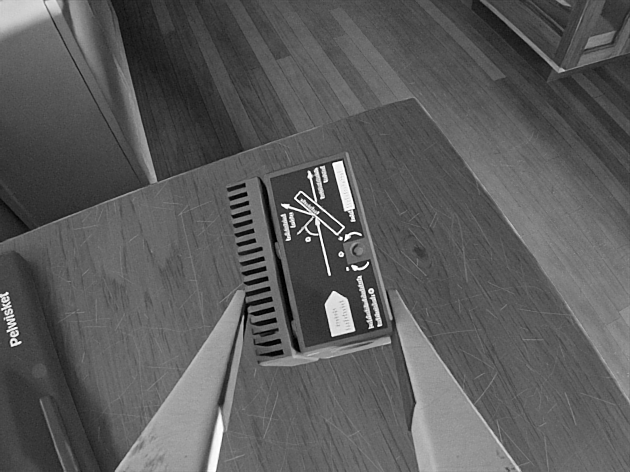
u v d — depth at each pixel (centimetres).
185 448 11.9
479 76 150.6
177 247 33.6
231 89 151.6
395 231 33.5
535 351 28.5
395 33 163.8
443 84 148.9
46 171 90.6
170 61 161.3
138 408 27.7
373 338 17.0
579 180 127.2
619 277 111.2
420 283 31.3
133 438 26.8
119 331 30.4
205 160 136.1
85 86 79.5
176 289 31.9
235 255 33.0
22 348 27.5
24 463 23.4
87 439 26.4
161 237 34.1
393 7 172.6
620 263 113.2
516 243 32.6
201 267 32.7
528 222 120.7
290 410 27.4
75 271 32.9
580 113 140.9
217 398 13.7
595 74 150.6
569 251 115.7
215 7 178.0
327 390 28.0
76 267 33.1
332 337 17.2
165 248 33.6
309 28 167.2
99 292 31.9
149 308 31.2
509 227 33.3
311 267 18.0
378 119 39.2
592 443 25.3
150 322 30.7
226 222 34.5
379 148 37.5
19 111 77.3
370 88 148.9
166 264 32.9
